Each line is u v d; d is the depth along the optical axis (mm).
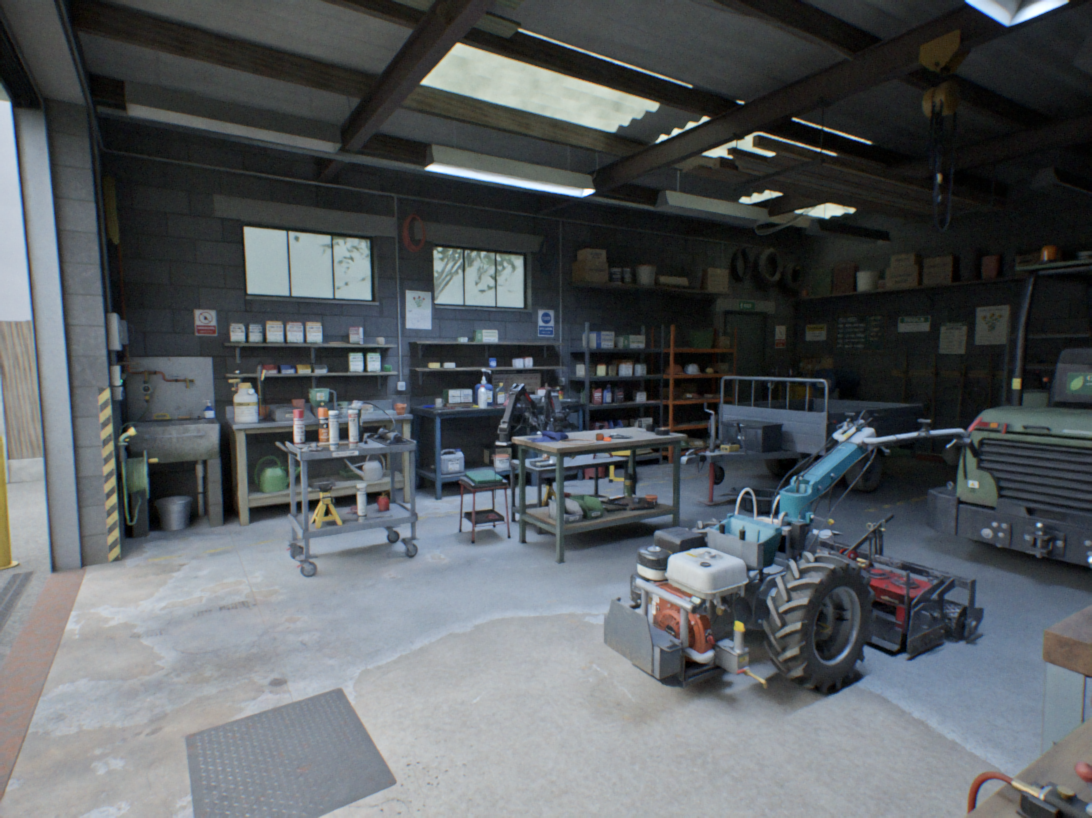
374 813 1889
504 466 6385
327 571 3979
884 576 3085
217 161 5302
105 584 3799
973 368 7679
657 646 2290
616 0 3538
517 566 4052
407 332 6308
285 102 4910
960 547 4479
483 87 4542
